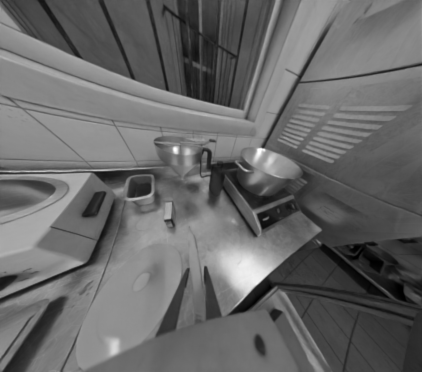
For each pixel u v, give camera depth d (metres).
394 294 1.075
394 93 0.384
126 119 0.380
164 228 0.389
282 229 0.490
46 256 0.236
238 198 0.494
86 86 0.318
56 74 0.309
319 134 0.514
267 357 0.062
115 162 0.462
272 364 0.061
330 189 0.519
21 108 0.323
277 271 1.117
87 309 0.254
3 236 0.225
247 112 0.641
